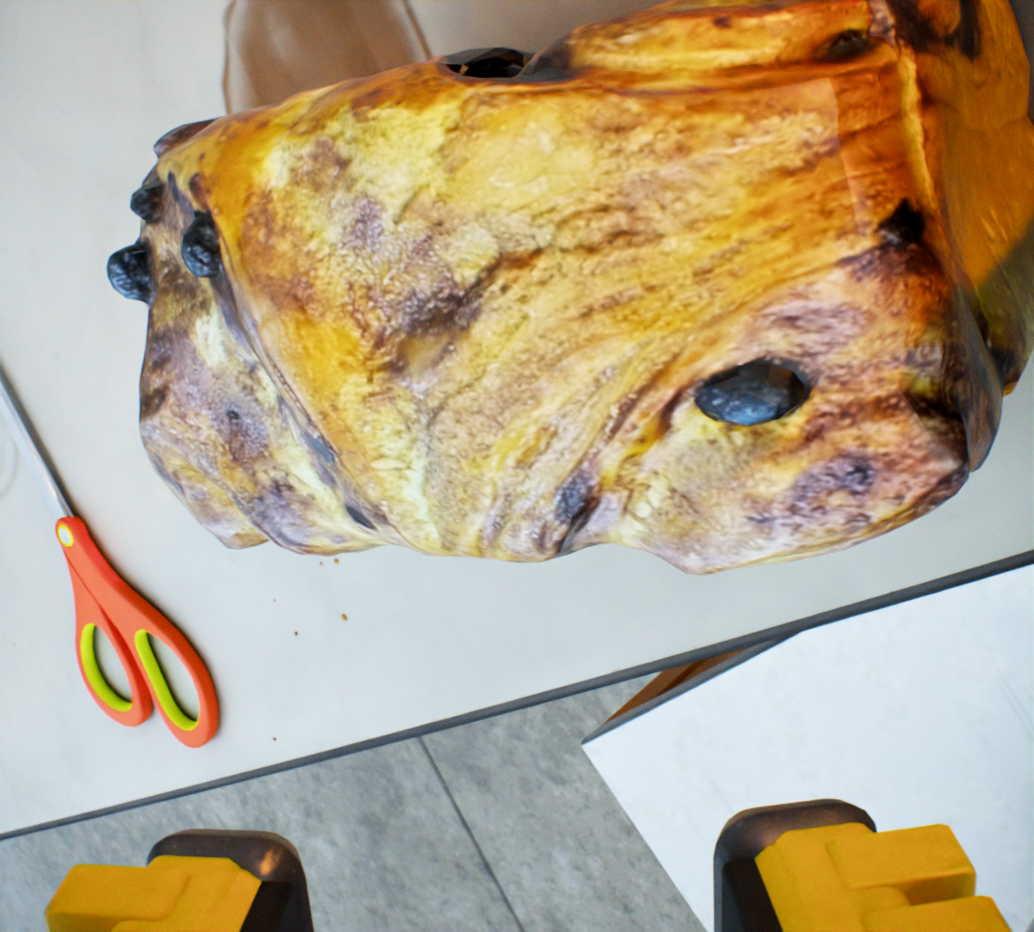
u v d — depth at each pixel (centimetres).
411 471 33.5
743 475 30.2
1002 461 41.2
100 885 13.3
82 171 58.2
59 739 72.9
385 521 34.9
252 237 34.1
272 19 50.4
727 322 28.9
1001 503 41.6
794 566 46.2
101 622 66.1
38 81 58.0
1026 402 40.3
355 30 48.5
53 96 57.7
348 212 32.4
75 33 55.9
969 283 32.3
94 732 70.9
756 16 28.7
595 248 29.7
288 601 59.7
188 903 13.1
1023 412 40.4
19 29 57.6
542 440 31.5
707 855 68.6
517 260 30.5
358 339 33.3
